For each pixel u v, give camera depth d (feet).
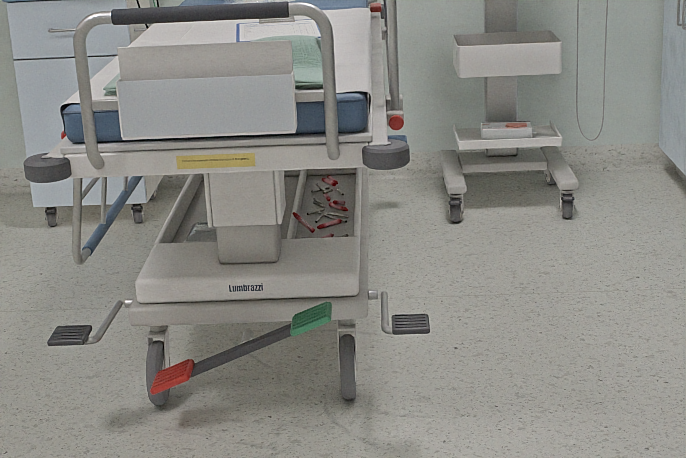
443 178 15.027
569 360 10.087
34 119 13.813
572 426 8.983
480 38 14.181
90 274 12.677
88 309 11.722
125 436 9.171
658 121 15.324
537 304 11.295
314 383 9.899
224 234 9.475
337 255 9.667
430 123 15.413
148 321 9.376
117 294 12.075
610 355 10.142
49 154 7.951
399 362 10.210
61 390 10.002
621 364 9.964
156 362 9.394
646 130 15.366
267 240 9.482
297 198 11.416
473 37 14.179
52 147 13.915
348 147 7.833
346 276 9.285
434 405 9.418
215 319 9.356
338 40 9.871
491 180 15.320
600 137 15.412
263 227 9.448
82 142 7.978
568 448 8.670
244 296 9.358
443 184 15.251
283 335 9.026
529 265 12.304
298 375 10.060
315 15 7.392
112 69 9.054
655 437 8.763
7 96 15.448
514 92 14.391
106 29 13.456
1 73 15.354
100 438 9.160
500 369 9.984
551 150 14.834
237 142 7.876
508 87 14.374
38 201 14.132
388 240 13.267
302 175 12.185
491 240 13.102
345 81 8.203
